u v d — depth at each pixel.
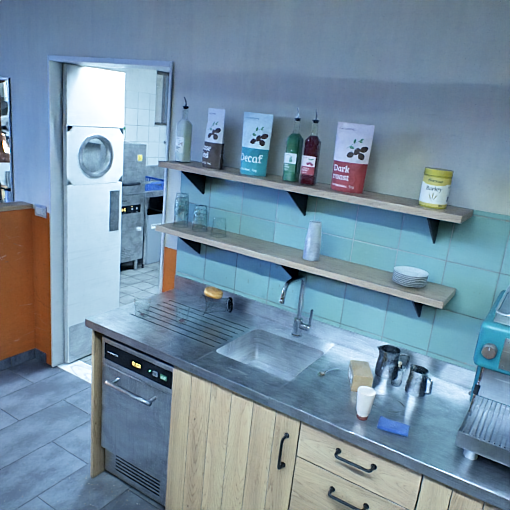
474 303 1.986
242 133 2.417
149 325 2.319
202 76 2.479
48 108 3.109
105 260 3.719
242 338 2.326
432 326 2.091
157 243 6.150
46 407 3.135
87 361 3.729
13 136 3.366
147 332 2.246
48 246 3.384
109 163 3.535
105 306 3.827
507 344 1.490
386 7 1.964
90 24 2.810
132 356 2.298
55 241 3.369
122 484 2.575
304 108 2.225
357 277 2.011
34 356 3.695
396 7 1.945
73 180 3.320
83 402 3.226
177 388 2.113
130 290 5.213
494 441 1.520
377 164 2.098
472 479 1.513
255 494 1.989
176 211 2.729
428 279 2.064
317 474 1.812
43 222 3.365
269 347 2.403
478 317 1.987
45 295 3.504
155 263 6.179
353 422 1.736
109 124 3.462
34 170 3.314
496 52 1.796
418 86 1.956
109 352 2.380
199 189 2.549
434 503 1.592
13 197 3.490
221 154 2.317
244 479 2.006
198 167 2.329
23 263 3.447
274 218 2.399
